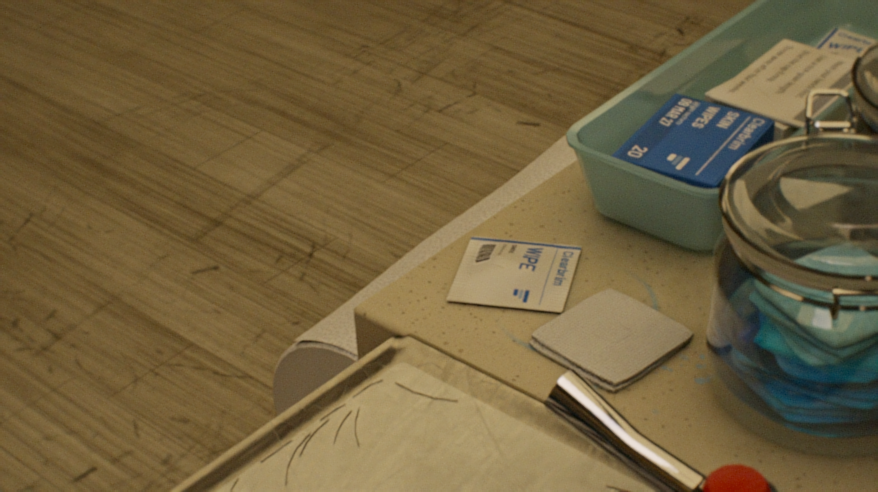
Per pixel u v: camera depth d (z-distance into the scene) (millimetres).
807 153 619
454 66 2857
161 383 2153
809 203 590
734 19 826
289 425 637
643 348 664
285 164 2606
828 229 580
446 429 636
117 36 3026
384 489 608
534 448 624
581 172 789
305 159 2616
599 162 723
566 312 687
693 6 3017
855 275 563
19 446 2056
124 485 1987
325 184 2550
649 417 635
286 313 2272
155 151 2661
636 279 713
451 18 3016
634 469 509
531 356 671
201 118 2746
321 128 2697
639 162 728
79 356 2210
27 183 2598
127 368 2183
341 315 869
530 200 770
